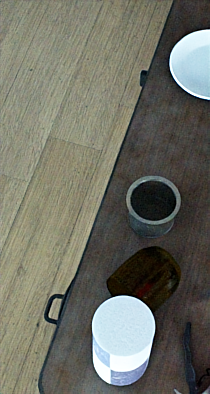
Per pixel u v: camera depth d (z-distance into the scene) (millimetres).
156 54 1280
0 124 2058
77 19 2217
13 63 2147
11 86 2112
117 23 2212
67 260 1885
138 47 2175
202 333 1068
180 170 1183
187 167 1185
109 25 2209
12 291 1849
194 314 1081
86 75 2131
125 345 899
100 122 2063
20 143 2032
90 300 1089
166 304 1087
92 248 1124
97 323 910
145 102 1238
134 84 2118
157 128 1216
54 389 1033
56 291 1850
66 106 2085
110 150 2024
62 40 2184
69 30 2200
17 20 2214
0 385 1749
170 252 1122
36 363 1772
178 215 1149
